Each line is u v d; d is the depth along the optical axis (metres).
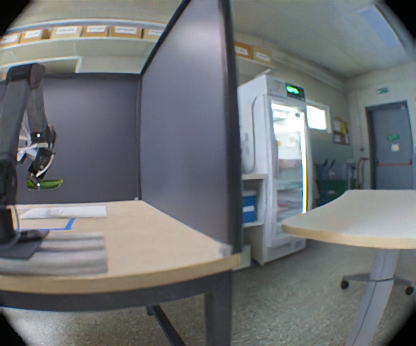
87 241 0.379
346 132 3.826
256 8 2.110
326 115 3.603
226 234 0.463
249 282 1.725
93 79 1.137
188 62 0.617
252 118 2.131
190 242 0.497
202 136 0.547
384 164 3.406
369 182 3.640
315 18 2.110
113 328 1.035
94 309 0.295
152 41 1.811
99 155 1.177
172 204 0.768
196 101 0.572
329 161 3.515
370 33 2.038
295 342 0.883
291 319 1.117
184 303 1.425
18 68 0.322
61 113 1.057
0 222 0.260
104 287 0.299
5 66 1.122
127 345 0.896
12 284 0.217
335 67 3.471
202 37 0.530
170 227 0.641
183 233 0.576
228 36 0.408
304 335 0.926
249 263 2.063
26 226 0.528
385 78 2.938
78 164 1.118
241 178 0.415
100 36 1.590
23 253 0.248
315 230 0.533
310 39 2.672
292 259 2.122
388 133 3.331
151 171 1.027
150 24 0.756
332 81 3.700
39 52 1.462
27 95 0.359
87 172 1.144
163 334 1.044
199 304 1.413
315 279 1.600
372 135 3.630
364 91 3.527
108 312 1.205
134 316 1.208
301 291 1.451
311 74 3.239
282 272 1.847
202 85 0.539
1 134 0.298
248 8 2.124
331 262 1.873
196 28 0.563
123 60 2.031
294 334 0.958
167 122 0.795
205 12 0.509
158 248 0.453
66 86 1.059
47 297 0.256
